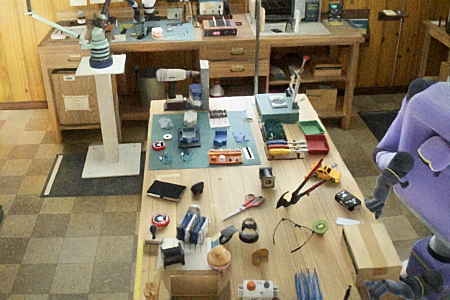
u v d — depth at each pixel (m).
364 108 4.365
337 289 1.368
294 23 3.858
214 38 3.553
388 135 1.722
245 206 1.740
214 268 1.441
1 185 3.281
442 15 4.349
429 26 4.218
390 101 4.491
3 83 4.278
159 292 1.186
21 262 2.592
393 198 3.120
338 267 1.452
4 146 3.778
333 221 1.659
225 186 1.866
